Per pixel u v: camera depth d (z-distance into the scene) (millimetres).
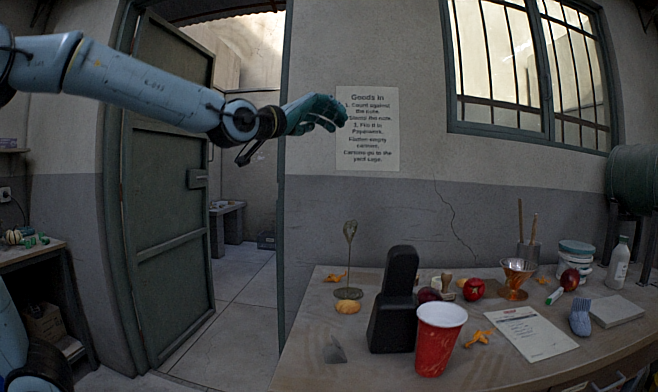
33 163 1072
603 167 772
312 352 448
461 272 829
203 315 1940
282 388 351
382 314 429
